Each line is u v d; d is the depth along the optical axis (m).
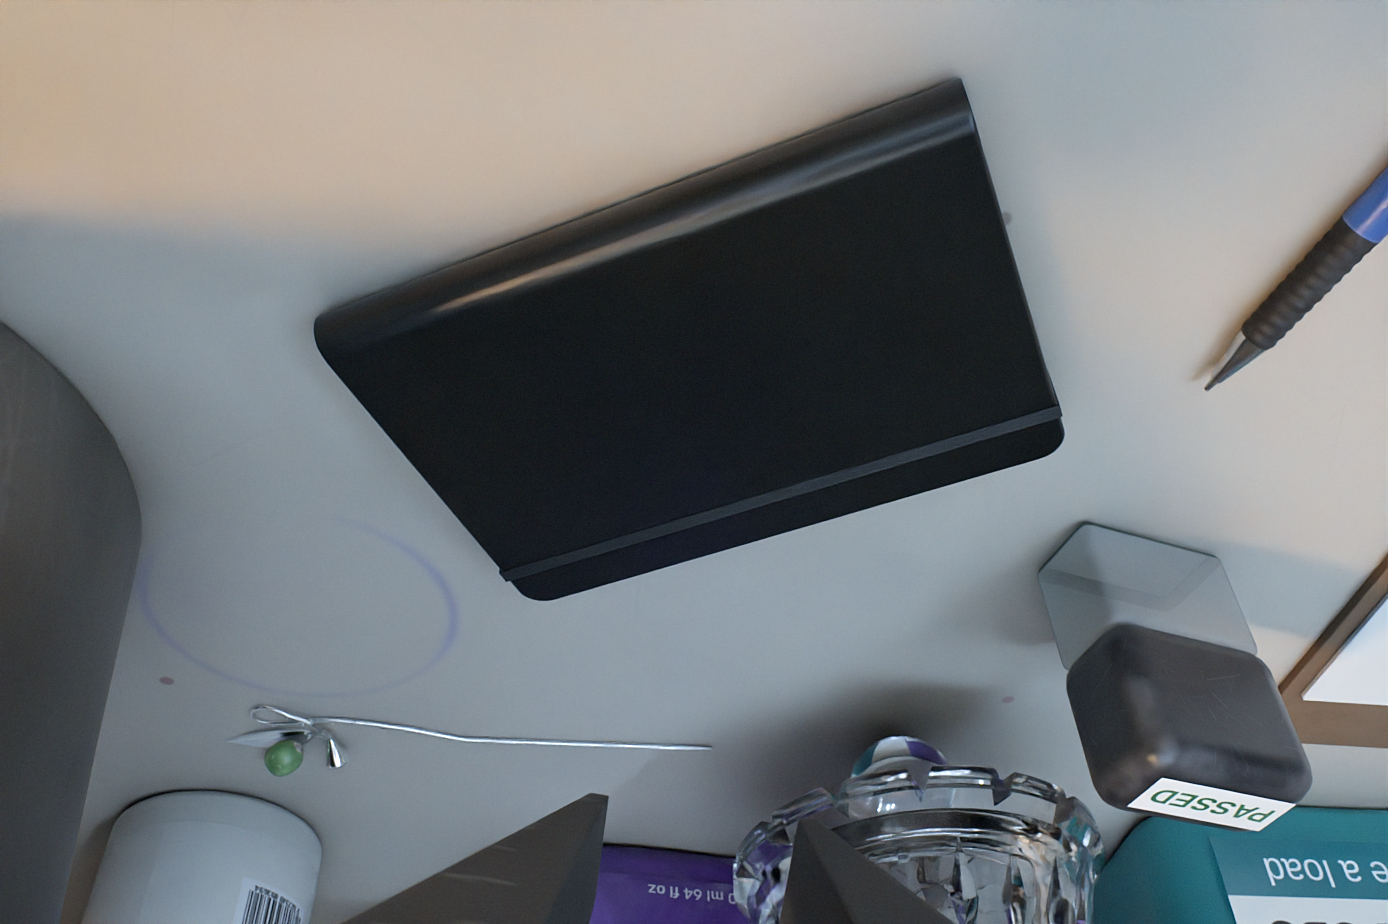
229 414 0.311
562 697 0.403
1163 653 0.319
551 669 0.392
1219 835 0.453
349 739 0.416
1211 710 0.311
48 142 0.256
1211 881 0.440
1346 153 0.270
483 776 0.435
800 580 0.366
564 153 0.263
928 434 0.304
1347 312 0.302
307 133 0.257
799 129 0.261
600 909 0.449
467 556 0.353
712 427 0.300
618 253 0.263
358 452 0.322
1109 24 0.247
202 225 0.272
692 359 0.284
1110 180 0.273
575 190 0.269
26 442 0.274
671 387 0.290
